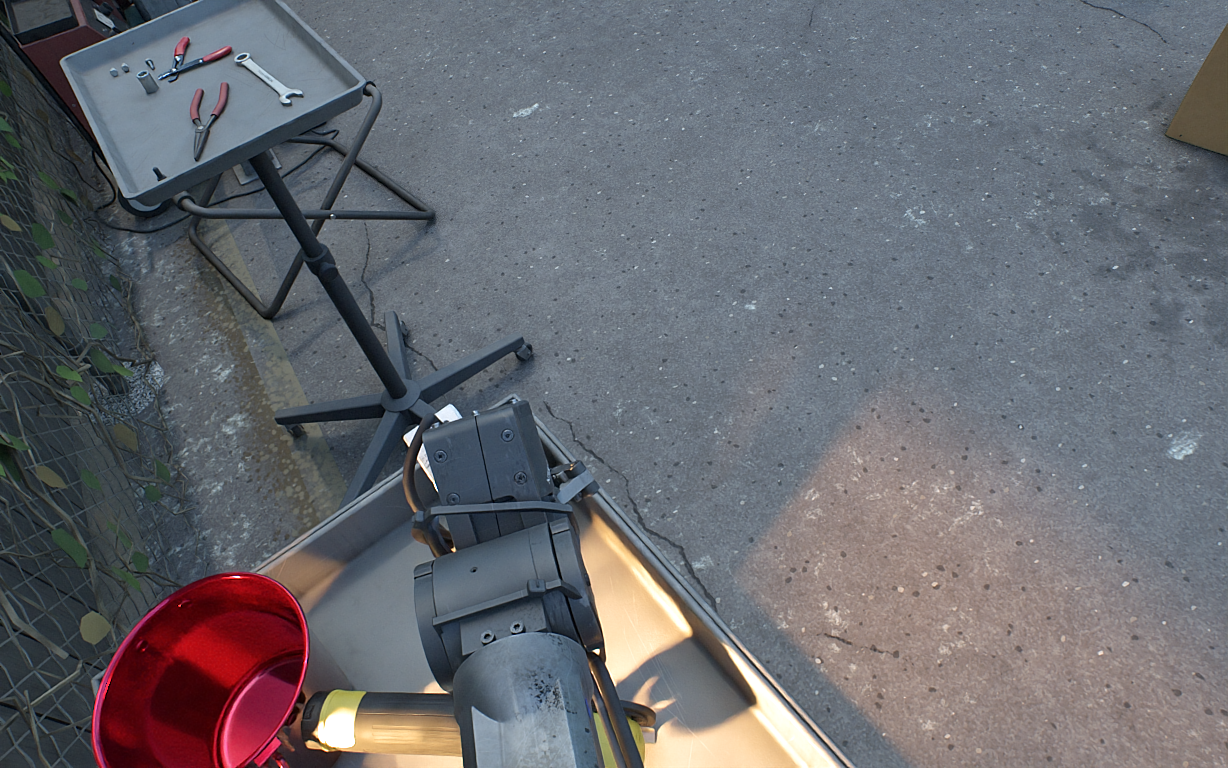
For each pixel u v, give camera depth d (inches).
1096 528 57.29
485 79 108.37
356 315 59.64
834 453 64.32
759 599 57.70
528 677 11.48
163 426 76.90
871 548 58.88
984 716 50.72
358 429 73.14
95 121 47.83
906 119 89.73
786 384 69.28
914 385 67.30
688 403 69.51
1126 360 65.76
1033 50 94.45
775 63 100.55
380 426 66.98
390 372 65.21
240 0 57.77
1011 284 72.62
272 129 44.10
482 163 96.43
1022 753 49.11
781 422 66.89
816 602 56.96
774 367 70.63
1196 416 61.65
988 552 57.40
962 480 61.23
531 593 12.26
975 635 53.94
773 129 92.19
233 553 66.71
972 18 100.51
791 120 92.74
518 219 88.83
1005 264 74.22
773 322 73.93
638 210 86.80
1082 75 90.14
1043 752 48.98
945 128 87.76
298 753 22.93
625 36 110.06
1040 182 80.33
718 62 102.62
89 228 95.76
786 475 63.68
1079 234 75.20
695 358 72.58
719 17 109.54
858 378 68.58
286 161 102.77
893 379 67.99
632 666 26.26
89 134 91.13
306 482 70.23
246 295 85.89
